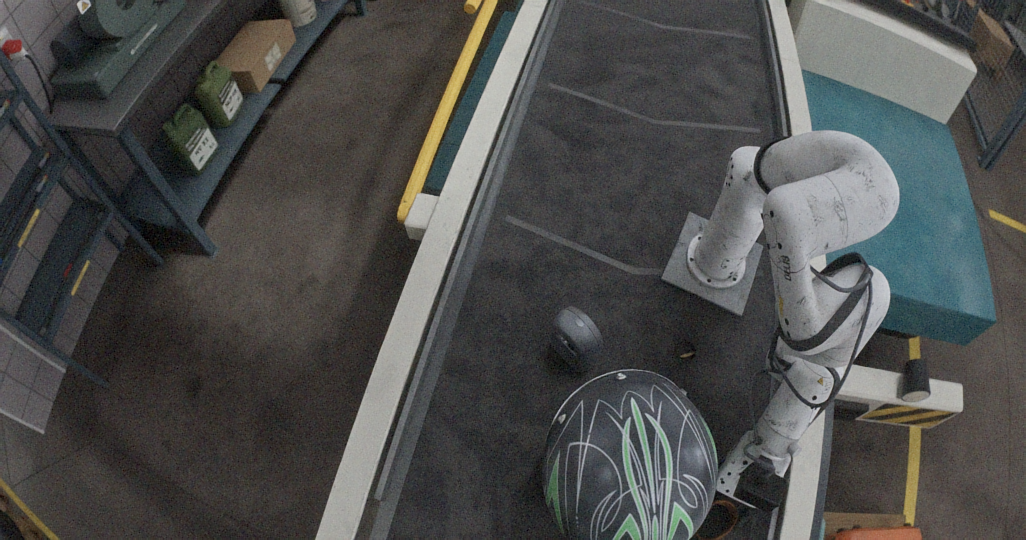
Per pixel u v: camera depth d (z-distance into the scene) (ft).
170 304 6.935
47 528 5.010
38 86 4.960
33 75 4.803
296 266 7.176
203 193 7.005
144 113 7.370
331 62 9.365
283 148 8.312
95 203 6.118
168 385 6.301
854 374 4.403
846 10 4.725
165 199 6.050
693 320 3.238
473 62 9.109
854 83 5.482
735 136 3.991
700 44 4.589
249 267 7.199
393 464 2.778
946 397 4.132
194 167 7.000
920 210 4.558
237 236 7.478
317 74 9.214
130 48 5.143
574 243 3.546
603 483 2.031
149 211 6.914
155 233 7.602
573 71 4.392
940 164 4.889
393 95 8.772
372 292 6.937
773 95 4.343
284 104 8.861
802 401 2.007
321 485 5.684
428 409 3.032
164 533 5.246
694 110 4.138
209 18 5.736
